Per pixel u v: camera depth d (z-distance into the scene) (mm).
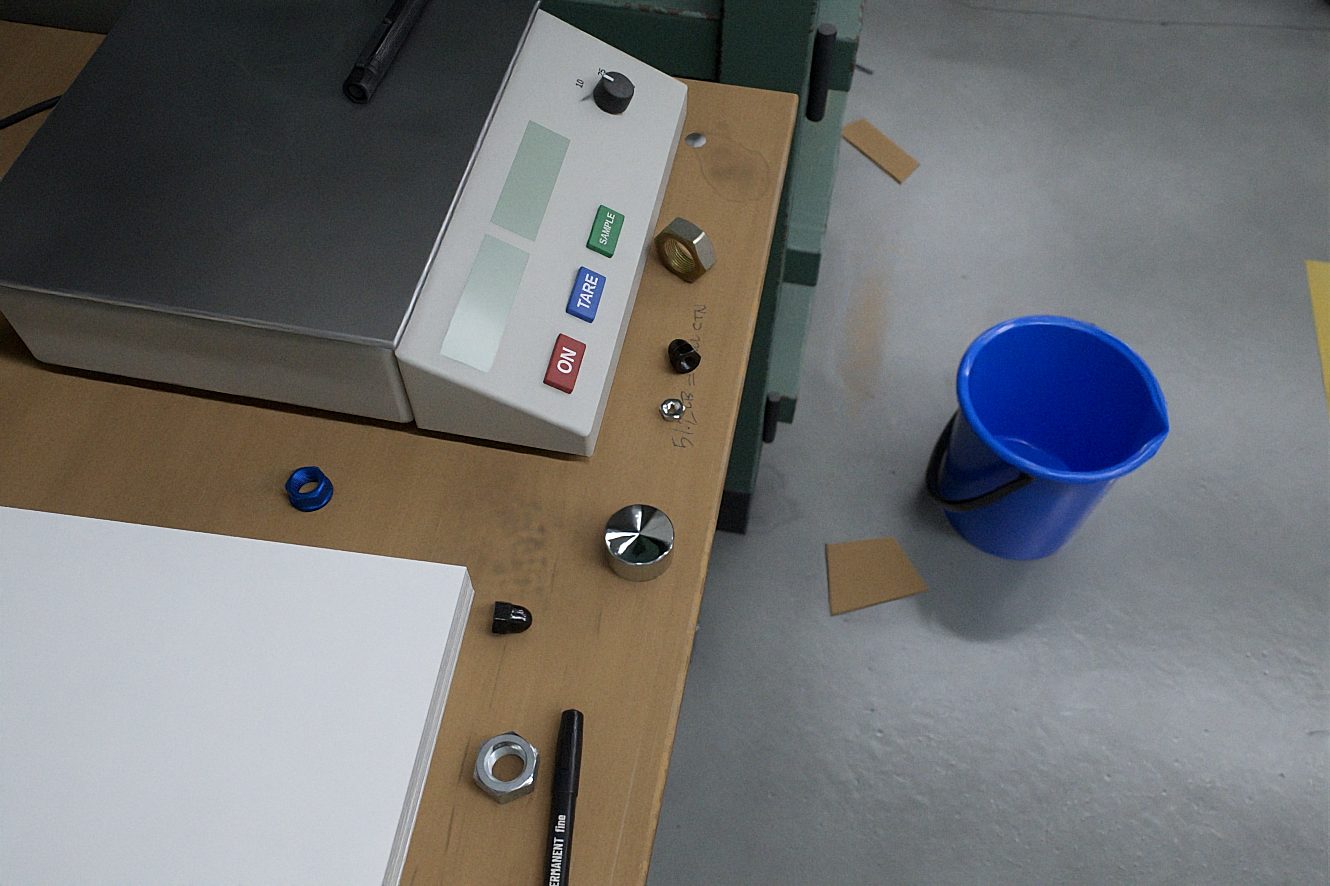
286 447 708
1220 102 2260
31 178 684
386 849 543
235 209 672
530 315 694
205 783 559
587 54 817
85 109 718
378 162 695
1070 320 1596
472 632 641
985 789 1500
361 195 679
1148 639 1621
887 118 2221
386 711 580
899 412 1834
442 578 622
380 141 705
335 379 674
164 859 539
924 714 1556
